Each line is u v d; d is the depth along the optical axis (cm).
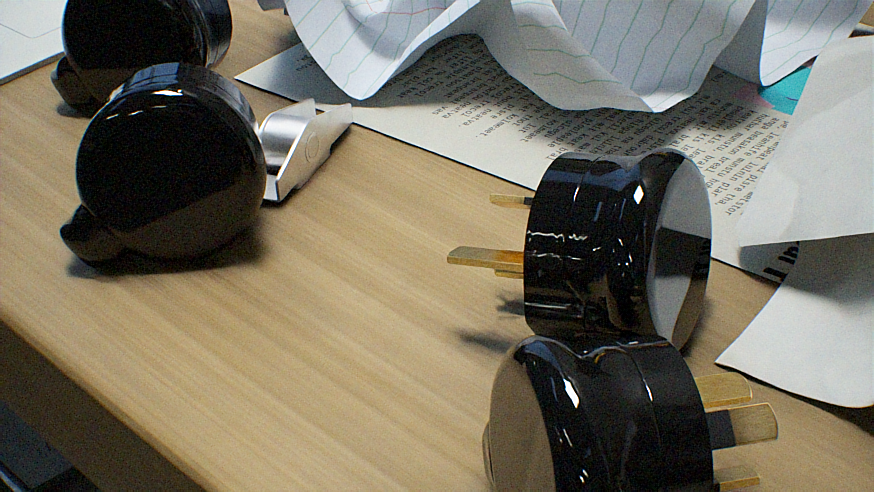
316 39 41.2
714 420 25.8
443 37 42.5
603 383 24.6
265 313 33.7
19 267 35.8
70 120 41.8
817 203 32.3
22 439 53.4
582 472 23.8
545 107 40.5
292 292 34.3
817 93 35.0
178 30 39.5
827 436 29.1
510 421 26.0
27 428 52.4
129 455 31.8
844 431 29.2
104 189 34.1
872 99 33.4
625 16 38.2
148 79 34.8
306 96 41.8
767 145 38.2
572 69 37.4
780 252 34.3
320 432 30.2
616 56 39.0
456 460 29.3
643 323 29.3
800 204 32.7
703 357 31.4
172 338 33.1
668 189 29.4
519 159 38.3
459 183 37.7
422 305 33.6
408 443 29.8
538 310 30.1
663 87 39.2
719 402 27.2
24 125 41.8
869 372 29.7
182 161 34.0
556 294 29.9
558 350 24.9
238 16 46.7
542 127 39.6
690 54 38.8
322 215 36.9
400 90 41.8
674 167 29.8
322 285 34.4
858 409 29.7
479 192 37.3
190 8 39.6
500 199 32.1
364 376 31.6
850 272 32.1
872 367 29.8
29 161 40.0
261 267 35.2
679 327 30.6
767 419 26.0
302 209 37.2
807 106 35.0
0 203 38.3
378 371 31.7
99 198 34.2
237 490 29.0
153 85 33.7
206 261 35.5
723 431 25.7
